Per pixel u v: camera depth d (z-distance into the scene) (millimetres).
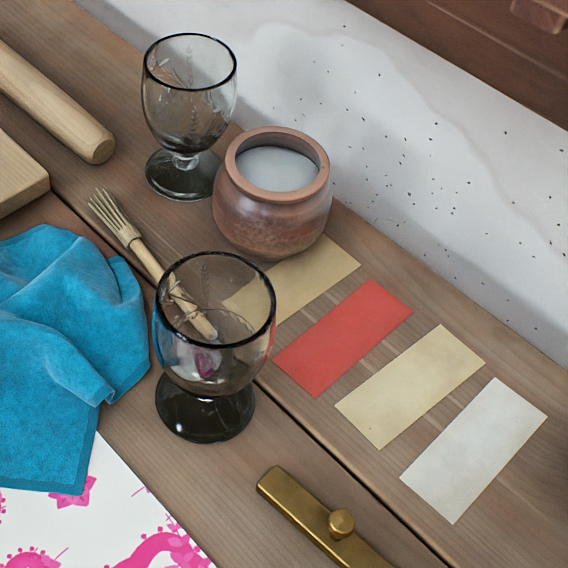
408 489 597
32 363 637
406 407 638
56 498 590
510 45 595
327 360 665
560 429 627
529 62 590
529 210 673
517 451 616
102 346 664
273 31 806
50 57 910
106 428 627
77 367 619
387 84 725
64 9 967
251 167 711
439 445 618
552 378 655
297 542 573
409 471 605
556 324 711
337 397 644
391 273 721
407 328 685
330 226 756
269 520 582
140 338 660
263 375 656
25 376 638
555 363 664
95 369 656
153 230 752
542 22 382
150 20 960
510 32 590
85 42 927
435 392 647
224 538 574
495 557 566
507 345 675
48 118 807
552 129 620
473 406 639
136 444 619
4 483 594
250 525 580
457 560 565
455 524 581
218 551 568
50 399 637
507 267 722
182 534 574
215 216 714
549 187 648
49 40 930
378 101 744
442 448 617
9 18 956
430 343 675
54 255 725
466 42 623
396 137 748
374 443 619
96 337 667
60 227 754
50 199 776
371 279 717
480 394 645
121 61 906
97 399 614
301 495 581
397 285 713
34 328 627
